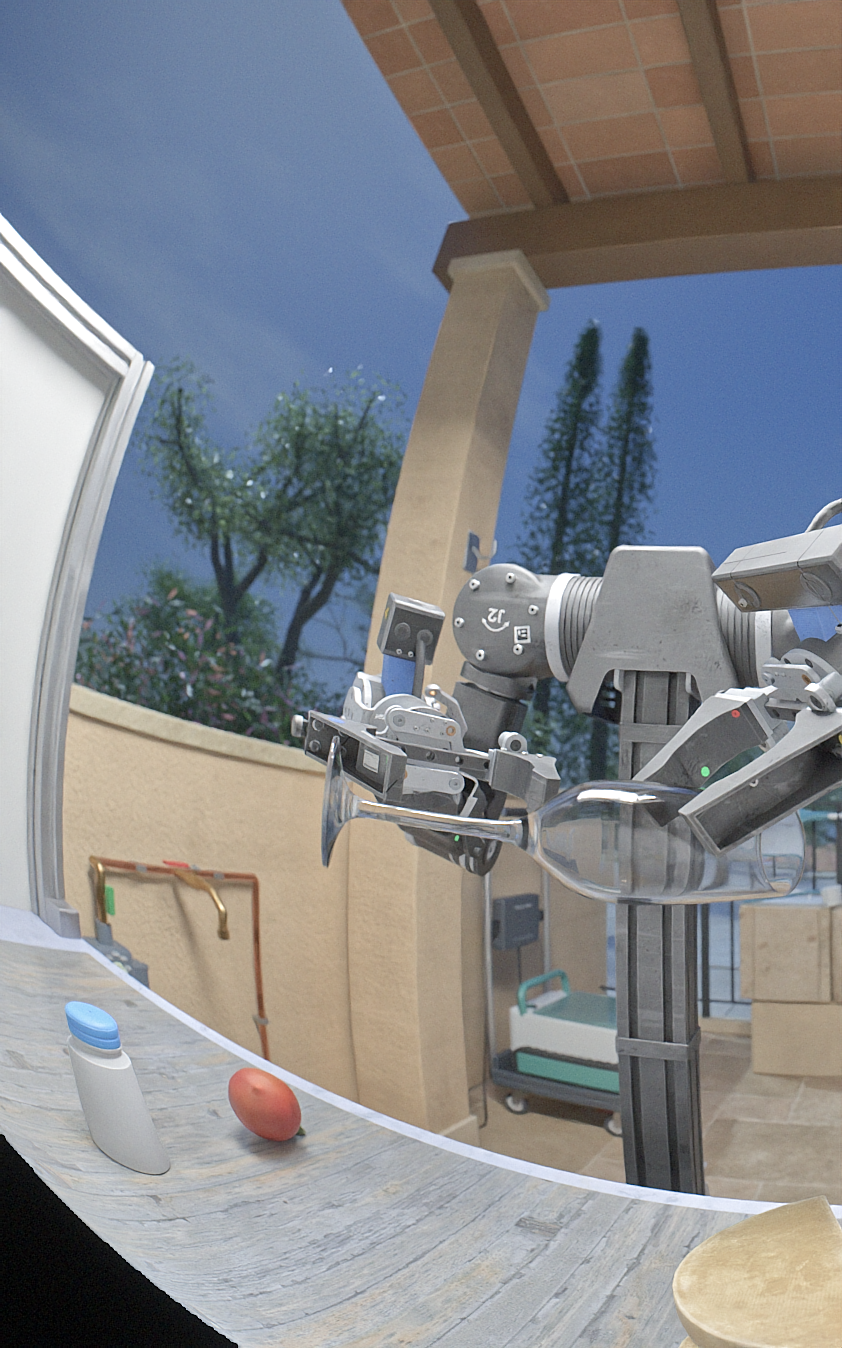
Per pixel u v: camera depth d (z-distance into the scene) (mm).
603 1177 1083
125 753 770
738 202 2049
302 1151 234
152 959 654
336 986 1108
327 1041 1000
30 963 229
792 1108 1629
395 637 471
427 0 1537
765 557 393
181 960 721
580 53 1753
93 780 680
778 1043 1963
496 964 1787
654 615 634
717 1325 109
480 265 1984
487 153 2033
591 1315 163
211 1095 242
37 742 430
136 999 318
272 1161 201
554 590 652
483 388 1820
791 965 2073
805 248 2049
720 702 403
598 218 2073
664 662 615
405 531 1640
